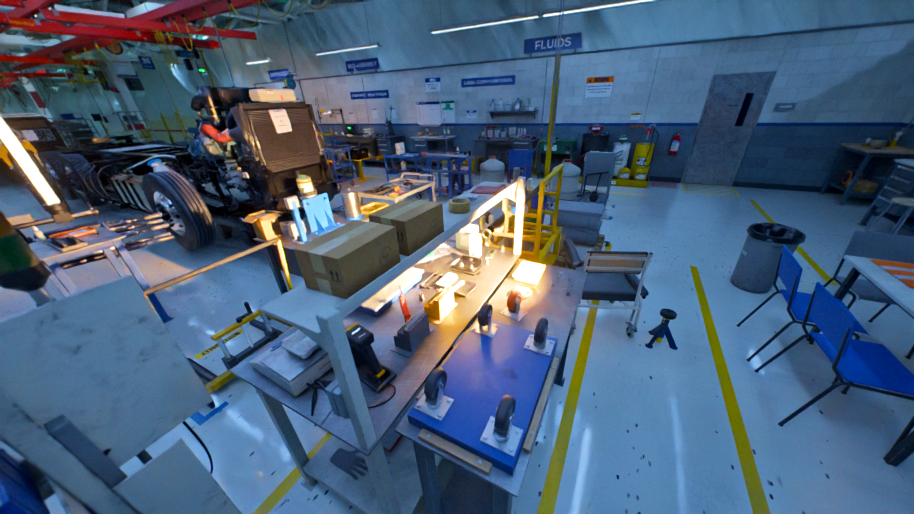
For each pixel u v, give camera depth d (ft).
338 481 4.891
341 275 2.591
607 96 22.049
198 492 2.730
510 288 5.514
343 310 2.536
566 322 4.635
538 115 24.739
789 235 9.637
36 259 1.877
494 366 3.742
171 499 2.549
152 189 12.648
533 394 3.371
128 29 26.094
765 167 19.830
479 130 27.536
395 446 5.354
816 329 7.882
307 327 2.408
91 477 2.113
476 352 3.959
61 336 1.953
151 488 2.408
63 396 2.012
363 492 4.740
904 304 5.547
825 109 17.567
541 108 24.399
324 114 35.157
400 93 29.544
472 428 3.049
